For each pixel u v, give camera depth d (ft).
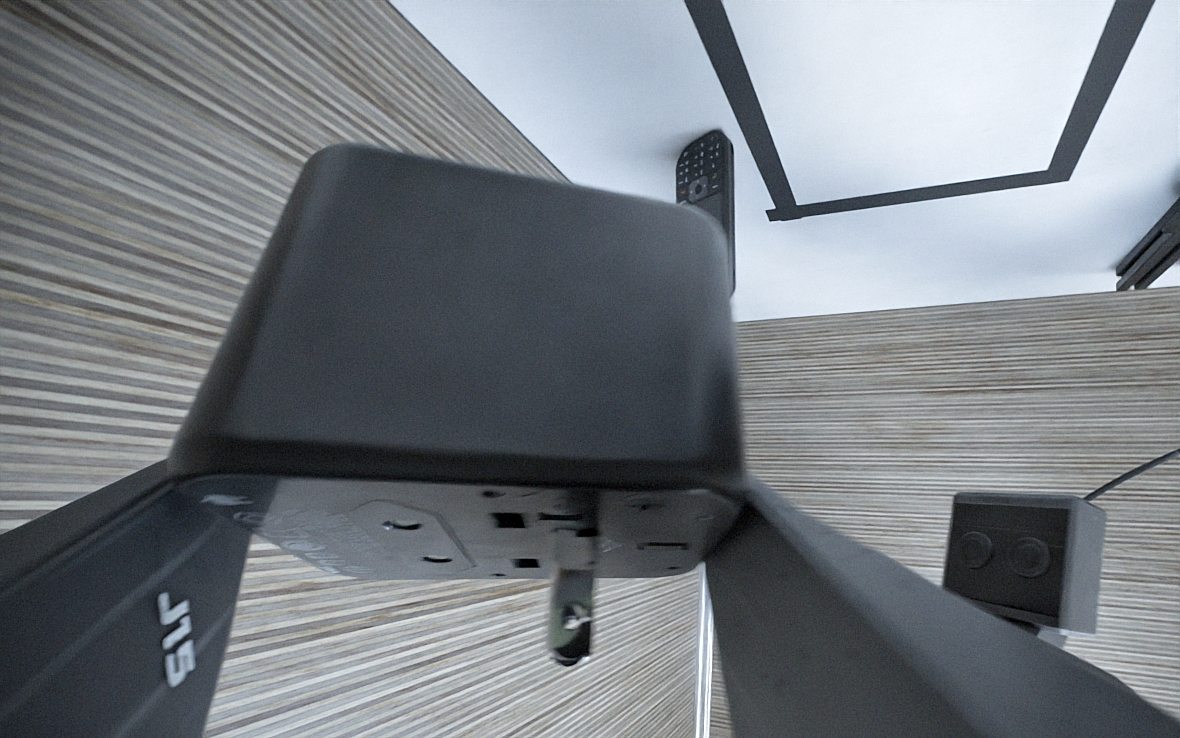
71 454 0.615
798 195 1.557
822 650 0.202
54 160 0.600
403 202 0.222
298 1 0.840
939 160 1.378
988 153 1.344
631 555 0.282
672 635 2.251
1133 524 2.049
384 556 0.253
